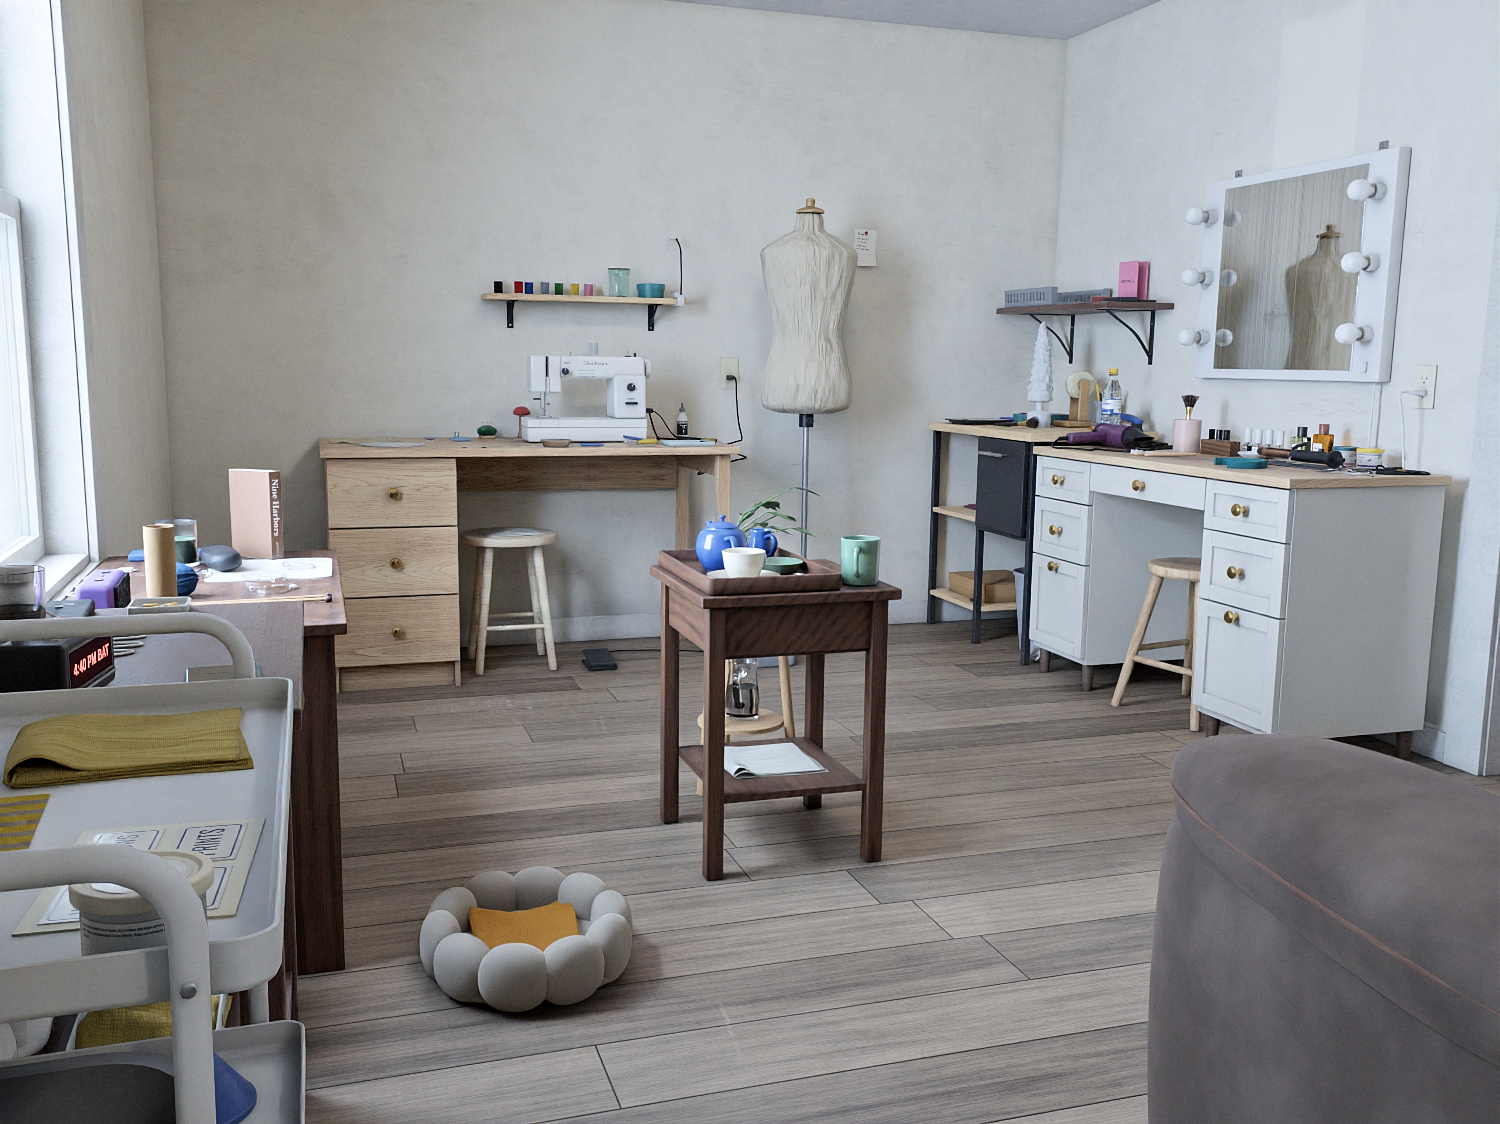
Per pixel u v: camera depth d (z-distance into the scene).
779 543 5.080
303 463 4.497
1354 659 3.410
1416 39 3.553
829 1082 1.928
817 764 2.859
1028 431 4.553
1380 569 3.393
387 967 2.273
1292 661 3.349
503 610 4.784
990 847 2.864
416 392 4.578
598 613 4.897
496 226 4.580
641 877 2.672
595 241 4.693
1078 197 5.102
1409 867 1.057
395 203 4.467
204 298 4.328
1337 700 3.412
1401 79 3.604
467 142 4.510
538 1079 1.926
